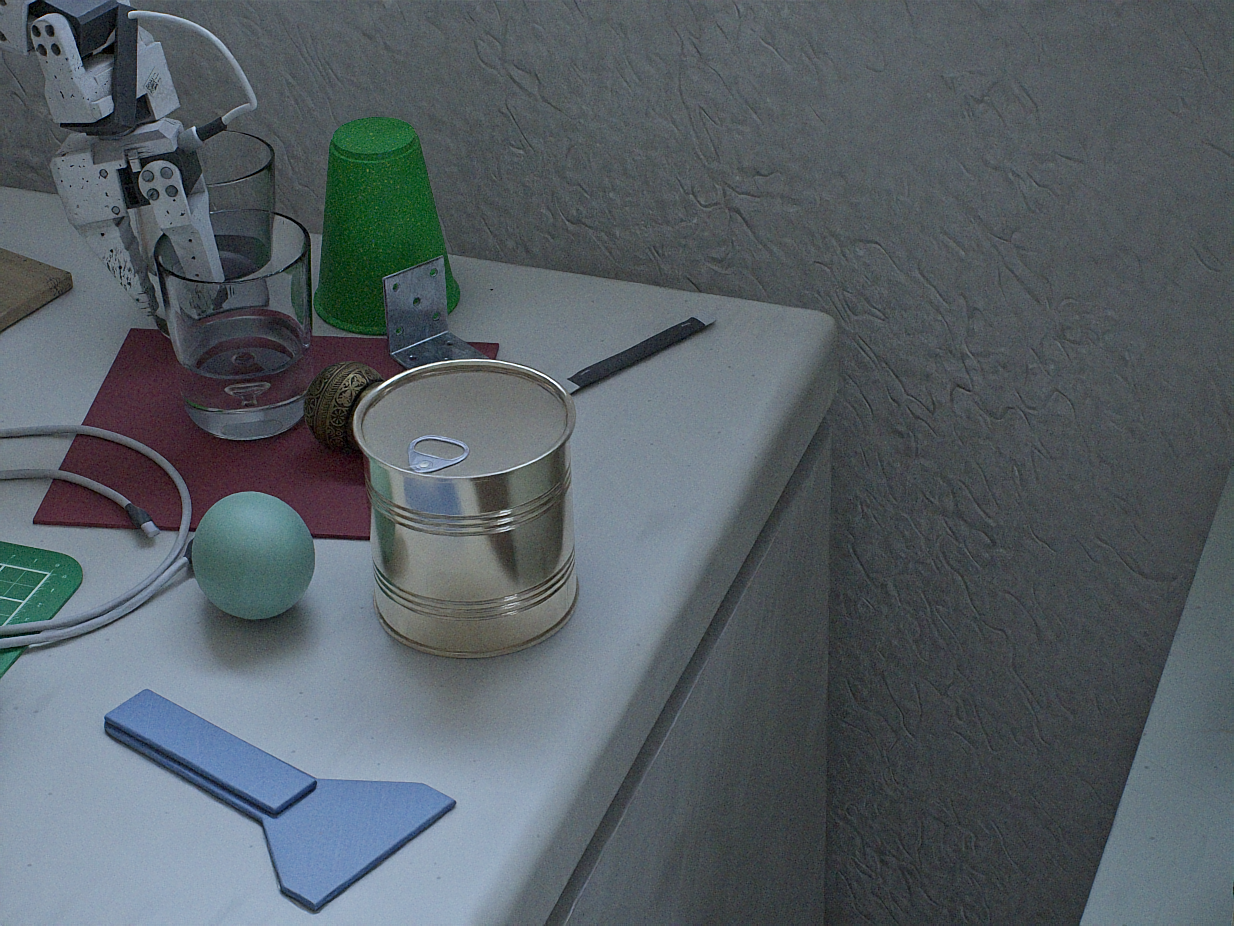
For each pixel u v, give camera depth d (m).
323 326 1.687
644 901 1.487
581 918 1.386
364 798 1.326
